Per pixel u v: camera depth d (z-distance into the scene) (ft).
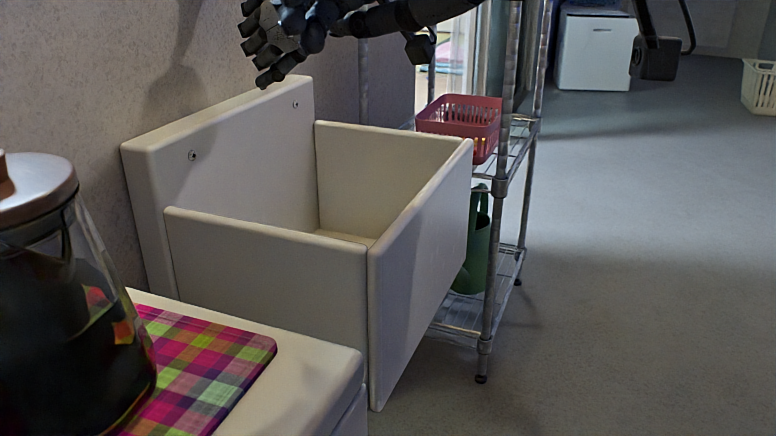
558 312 4.857
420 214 2.140
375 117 4.246
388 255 1.875
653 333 4.591
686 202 6.867
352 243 1.846
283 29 0.997
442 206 2.426
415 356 4.351
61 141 1.809
